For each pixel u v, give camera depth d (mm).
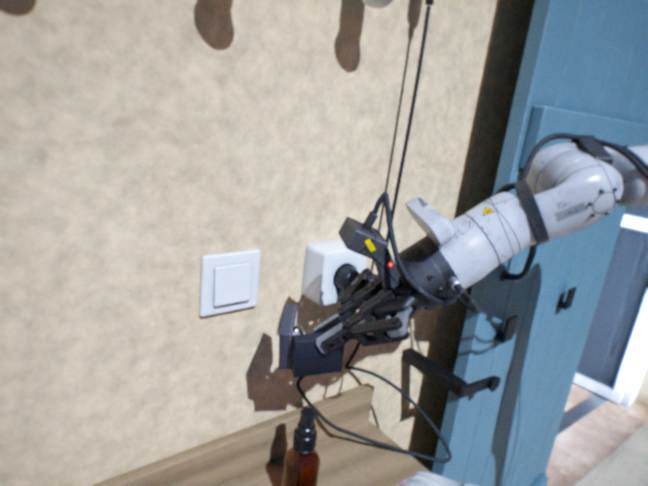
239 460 705
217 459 677
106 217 508
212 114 545
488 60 817
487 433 1055
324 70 620
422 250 526
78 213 489
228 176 581
